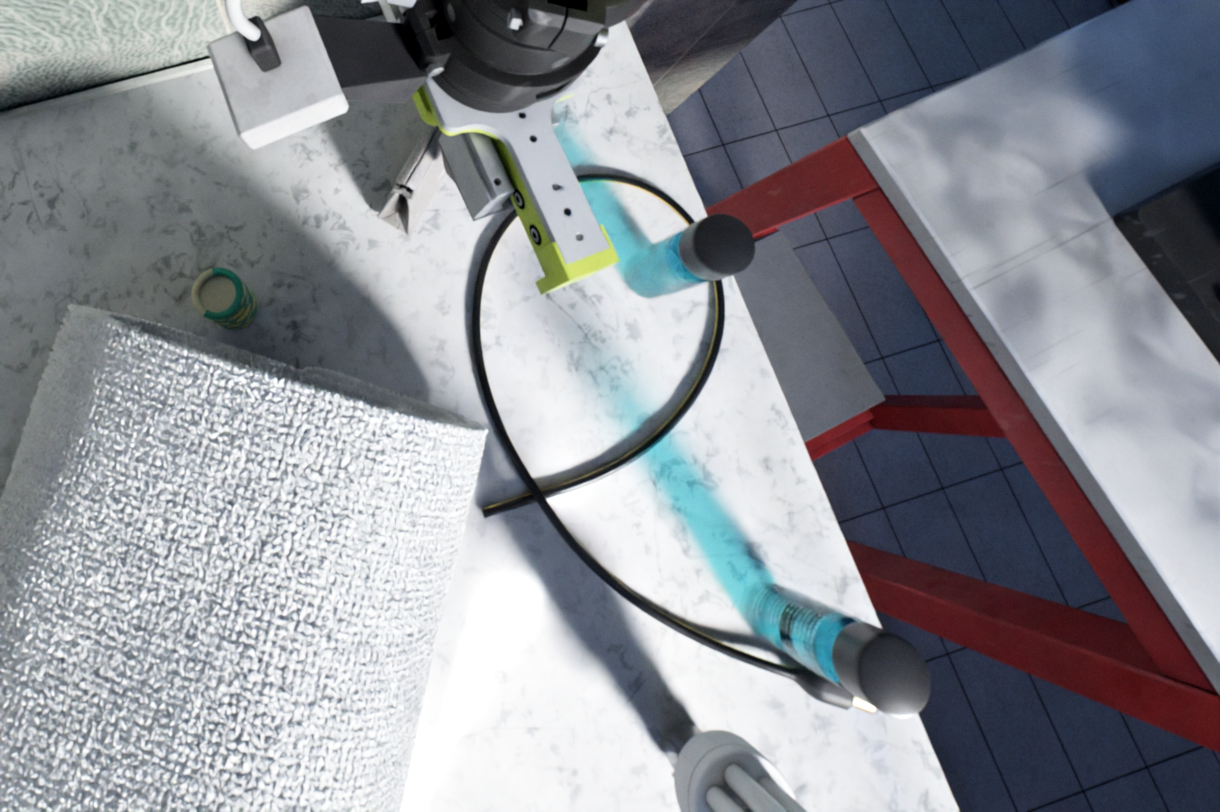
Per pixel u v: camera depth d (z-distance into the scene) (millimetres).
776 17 774
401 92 297
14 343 454
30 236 473
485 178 320
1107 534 414
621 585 415
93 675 307
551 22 226
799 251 1372
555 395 448
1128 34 479
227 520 316
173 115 496
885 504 1252
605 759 396
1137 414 413
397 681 328
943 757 1151
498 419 439
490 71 279
